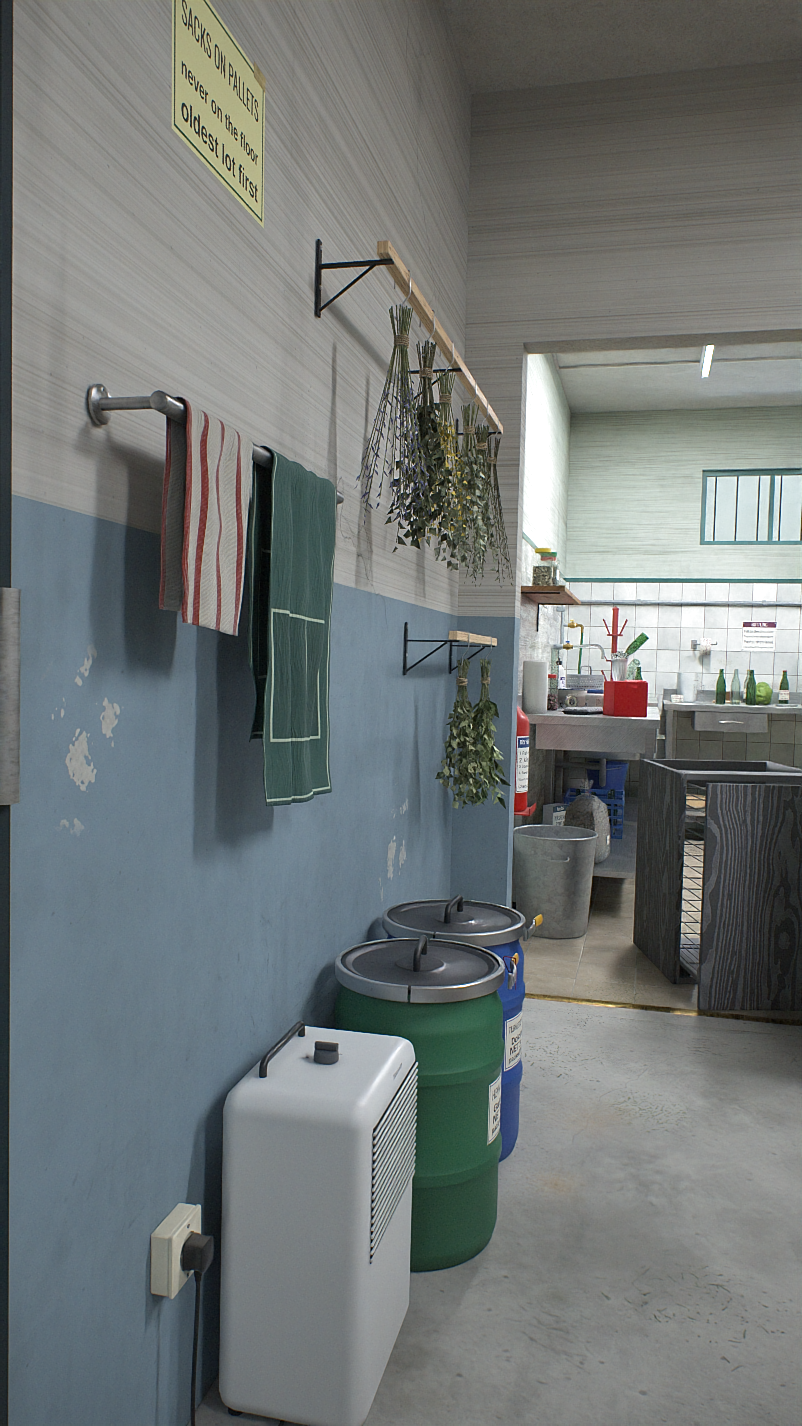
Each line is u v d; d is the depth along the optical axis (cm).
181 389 127.6
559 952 377.3
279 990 170.5
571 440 687.1
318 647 150.7
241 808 151.5
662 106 293.1
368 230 205.1
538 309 304.0
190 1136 138.2
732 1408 146.2
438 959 191.8
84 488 106.8
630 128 295.4
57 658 103.1
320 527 156.3
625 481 680.0
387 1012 176.1
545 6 264.3
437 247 267.7
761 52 281.6
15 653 93.0
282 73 156.8
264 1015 164.0
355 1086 141.7
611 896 471.8
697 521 670.2
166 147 121.5
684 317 294.3
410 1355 155.8
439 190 267.5
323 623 152.2
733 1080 263.3
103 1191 116.0
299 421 169.9
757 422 658.6
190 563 110.6
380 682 227.1
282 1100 137.9
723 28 271.5
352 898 211.5
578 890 395.2
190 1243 129.4
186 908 134.4
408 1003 175.0
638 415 676.0
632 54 284.0
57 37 99.2
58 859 104.6
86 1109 111.7
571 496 688.8
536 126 301.7
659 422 673.0
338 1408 136.6
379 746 228.3
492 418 281.4
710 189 291.0
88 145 105.2
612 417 680.0
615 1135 230.7
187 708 132.6
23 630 97.3
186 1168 137.4
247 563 150.4
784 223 286.8
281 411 161.6
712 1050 283.8
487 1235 183.5
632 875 430.1
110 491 111.9
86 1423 114.2
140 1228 125.1
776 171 286.7
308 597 148.3
